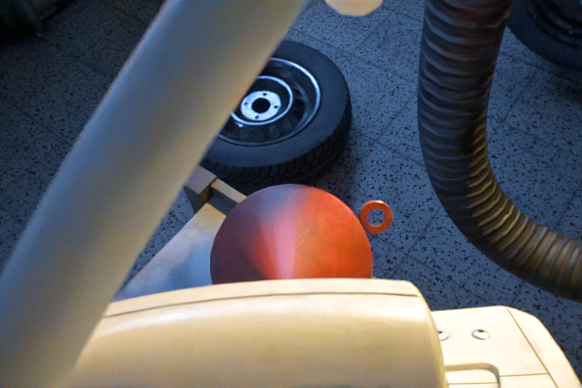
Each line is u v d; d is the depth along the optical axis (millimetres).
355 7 58
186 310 89
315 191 351
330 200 350
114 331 87
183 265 577
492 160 1685
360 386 83
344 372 83
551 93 1822
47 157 1832
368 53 1999
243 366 83
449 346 192
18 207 1723
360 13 59
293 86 1744
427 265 1502
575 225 1537
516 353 185
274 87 1741
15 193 1756
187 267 575
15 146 1872
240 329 85
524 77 1872
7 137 1899
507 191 1617
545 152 1687
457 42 502
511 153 1695
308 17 2142
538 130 1738
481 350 188
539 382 169
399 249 1536
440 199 706
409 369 83
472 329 201
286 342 84
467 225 708
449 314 213
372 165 1710
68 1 2267
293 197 345
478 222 697
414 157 1715
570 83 1841
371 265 358
